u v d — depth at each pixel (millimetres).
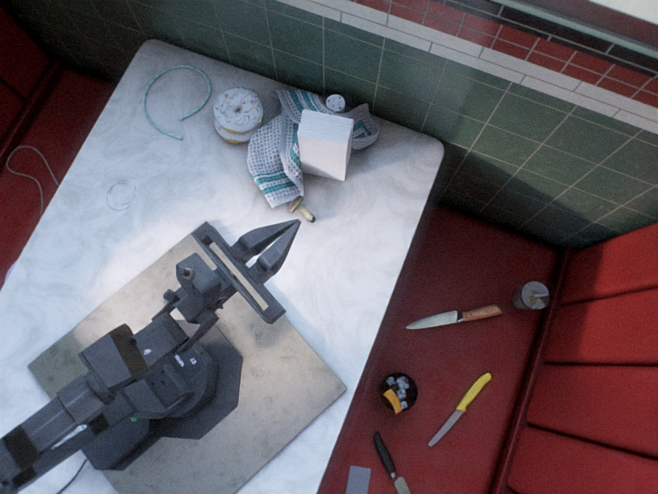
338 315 923
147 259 949
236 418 865
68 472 851
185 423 854
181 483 837
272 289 935
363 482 1120
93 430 666
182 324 898
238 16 895
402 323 1212
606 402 871
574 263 1191
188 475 841
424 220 1283
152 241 958
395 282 939
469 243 1264
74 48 1297
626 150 820
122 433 807
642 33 610
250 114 956
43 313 922
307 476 852
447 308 1222
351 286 937
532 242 1268
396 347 1198
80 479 849
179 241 947
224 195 983
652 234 936
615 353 904
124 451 800
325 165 937
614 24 614
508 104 833
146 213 973
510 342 1201
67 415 555
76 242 958
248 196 982
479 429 1150
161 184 988
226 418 865
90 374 569
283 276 941
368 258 951
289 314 923
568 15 630
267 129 985
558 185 1008
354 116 973
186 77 1051
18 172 1312
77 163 1000
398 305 1224
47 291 933
